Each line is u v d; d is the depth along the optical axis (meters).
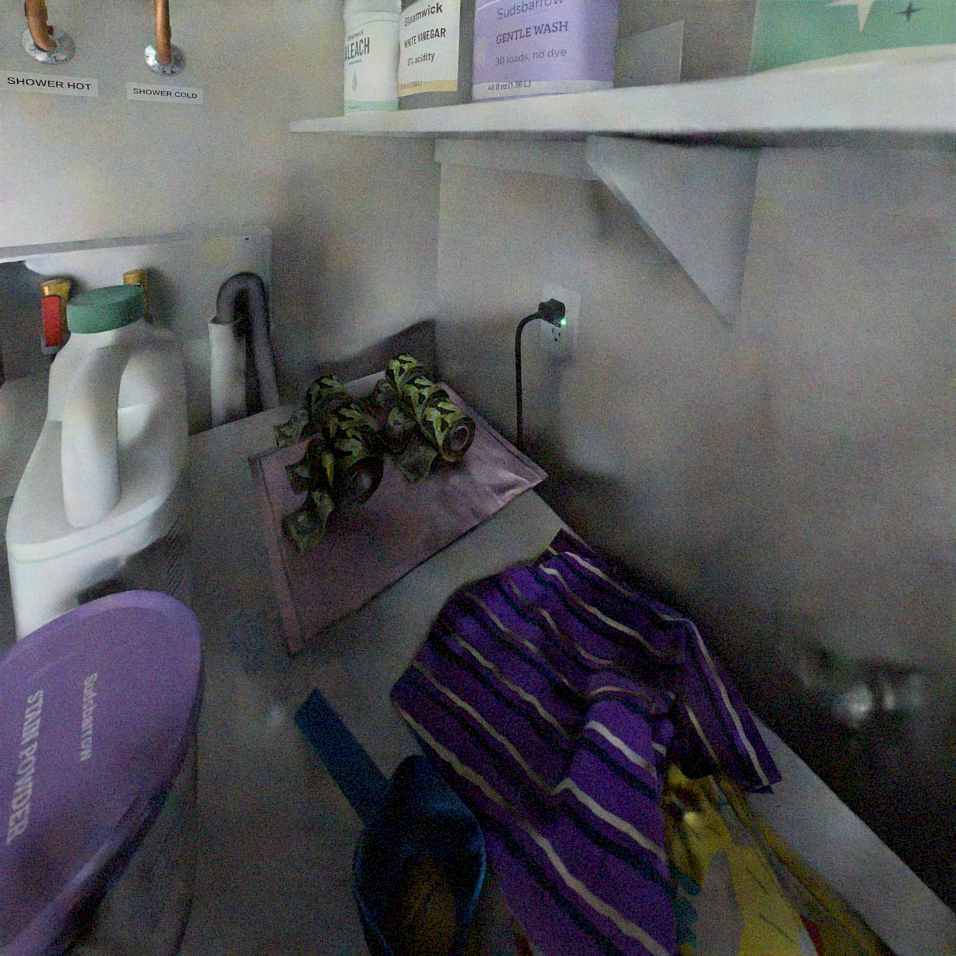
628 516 0.521
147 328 0.326
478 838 0.210
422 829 0.230
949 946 0.204
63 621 0.221
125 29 0.536
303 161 0.693
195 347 0.629
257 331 0.633
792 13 0.194
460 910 0.207
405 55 0.477
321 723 0.248
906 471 0.316
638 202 0.256
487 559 0.385
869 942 0.203
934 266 0.301
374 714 0.278
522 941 0.190
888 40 0.166
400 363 0.623
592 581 0.355
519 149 0.635
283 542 0.391
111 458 0.258
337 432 0.475
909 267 0.311
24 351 0.512
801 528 0.372
